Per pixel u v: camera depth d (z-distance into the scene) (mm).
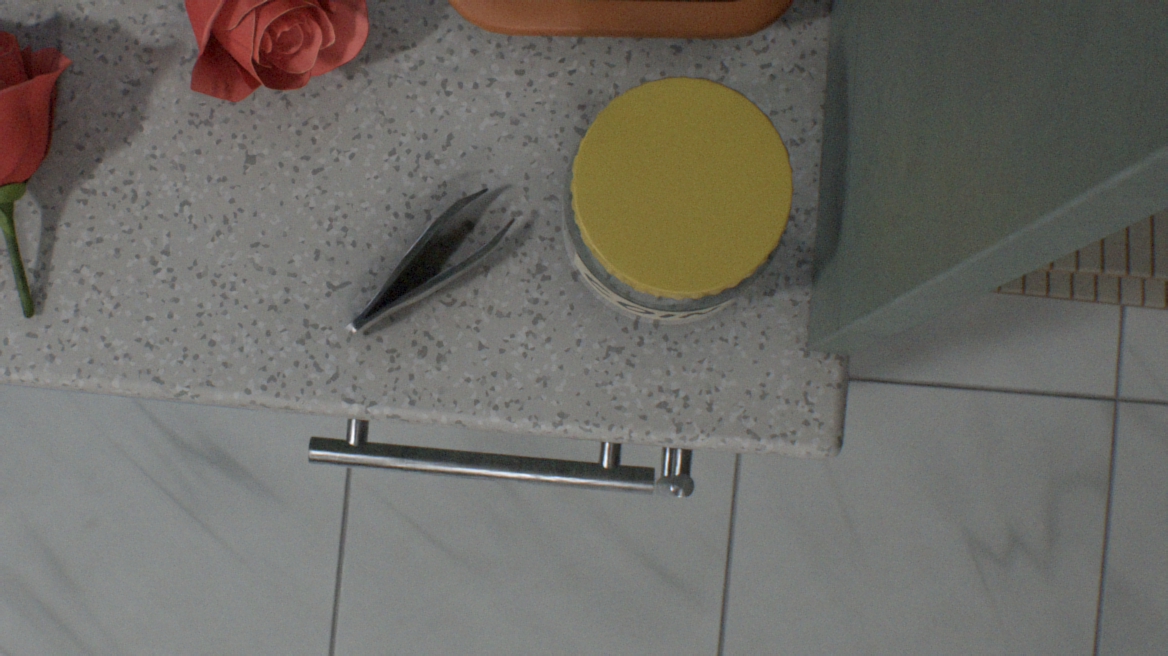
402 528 1725
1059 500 1693
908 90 619
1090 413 1701
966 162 515
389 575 1721
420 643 1712
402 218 839
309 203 842
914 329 1719
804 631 1694
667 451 1189
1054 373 1707
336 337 835
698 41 841
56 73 817
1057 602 1682
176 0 856
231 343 837
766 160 731
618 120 736
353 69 848
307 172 844
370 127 844
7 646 1733
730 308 826
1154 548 1683
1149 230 1598
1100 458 1695
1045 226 430
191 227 844
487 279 834
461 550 1720
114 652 1727
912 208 594
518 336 830
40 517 1745
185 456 1744
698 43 840
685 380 824
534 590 1712
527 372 828
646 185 733
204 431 1746
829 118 812
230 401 836
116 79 853
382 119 845
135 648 1726
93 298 843
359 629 1717
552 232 834
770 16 809
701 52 840
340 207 841
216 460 1742
